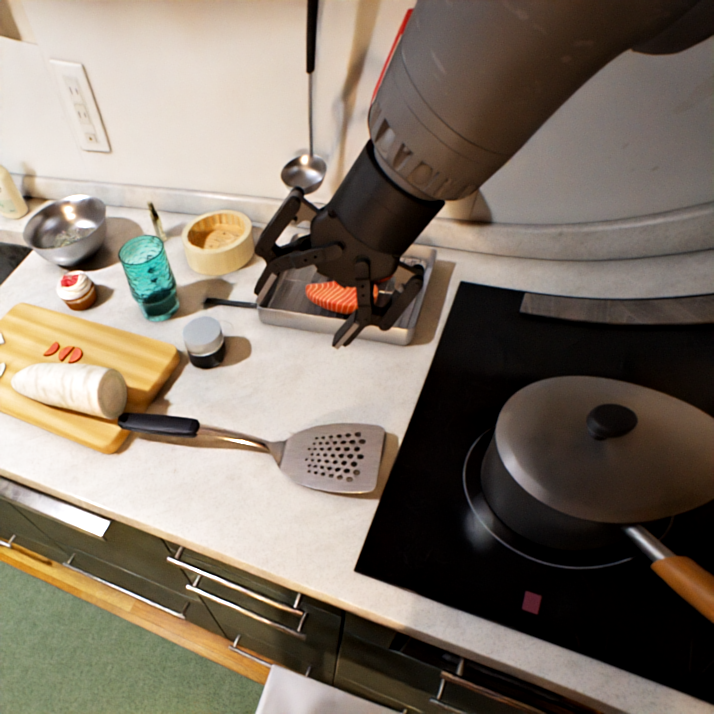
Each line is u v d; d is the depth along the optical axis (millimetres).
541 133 672
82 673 1437
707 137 658
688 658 484
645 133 658
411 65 303
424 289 778
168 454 710
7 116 1003
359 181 361
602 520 468
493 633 522
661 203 697
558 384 542
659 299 687
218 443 705
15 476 755
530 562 546
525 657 505
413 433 652
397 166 332
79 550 1229
